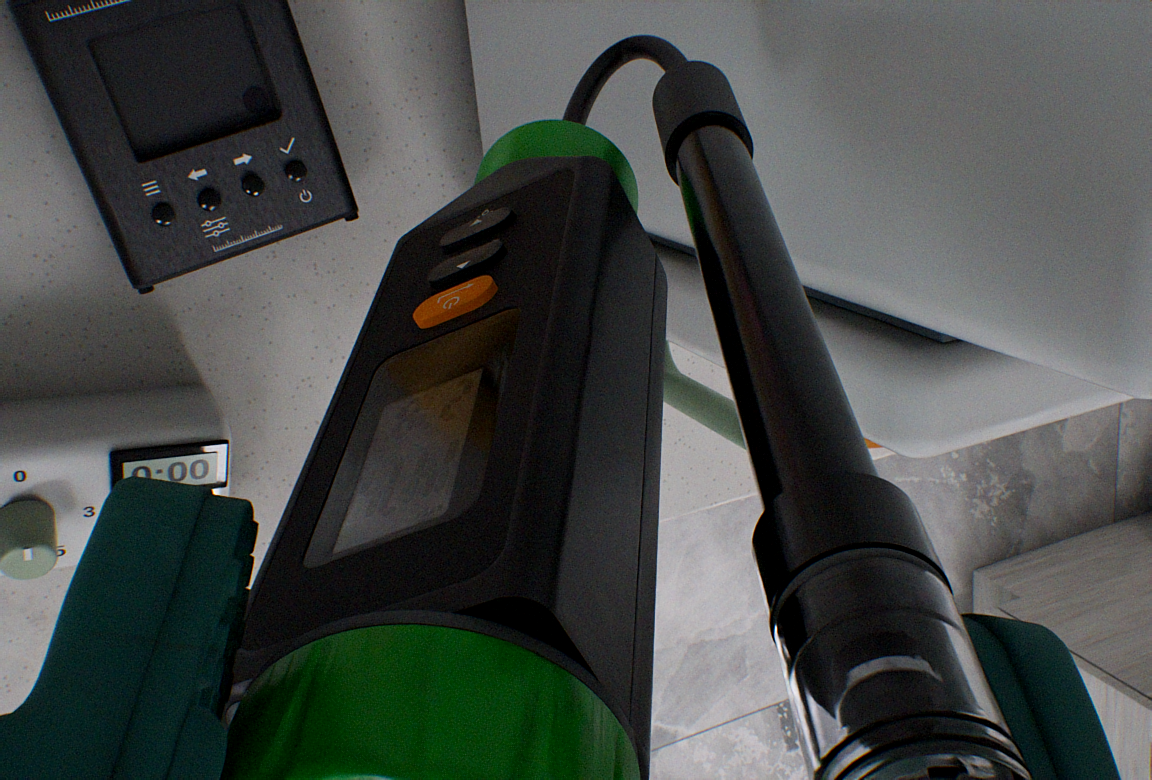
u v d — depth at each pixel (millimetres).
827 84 262
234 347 466
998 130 220
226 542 95
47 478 409
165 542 92
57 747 78
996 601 1926
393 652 104
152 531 93
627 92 346
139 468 418
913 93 238
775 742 1882
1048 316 219
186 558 93
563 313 145
